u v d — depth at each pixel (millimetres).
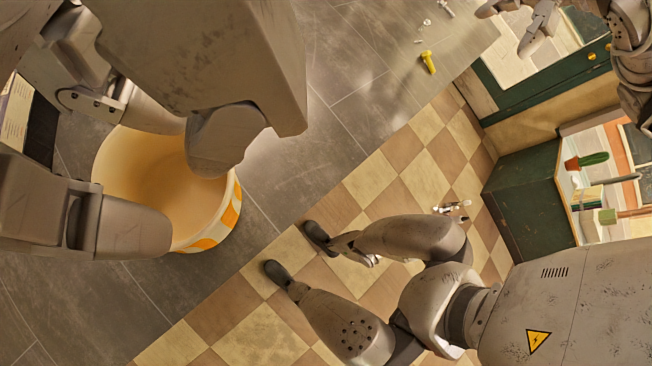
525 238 1301
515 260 1453
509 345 159
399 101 306
